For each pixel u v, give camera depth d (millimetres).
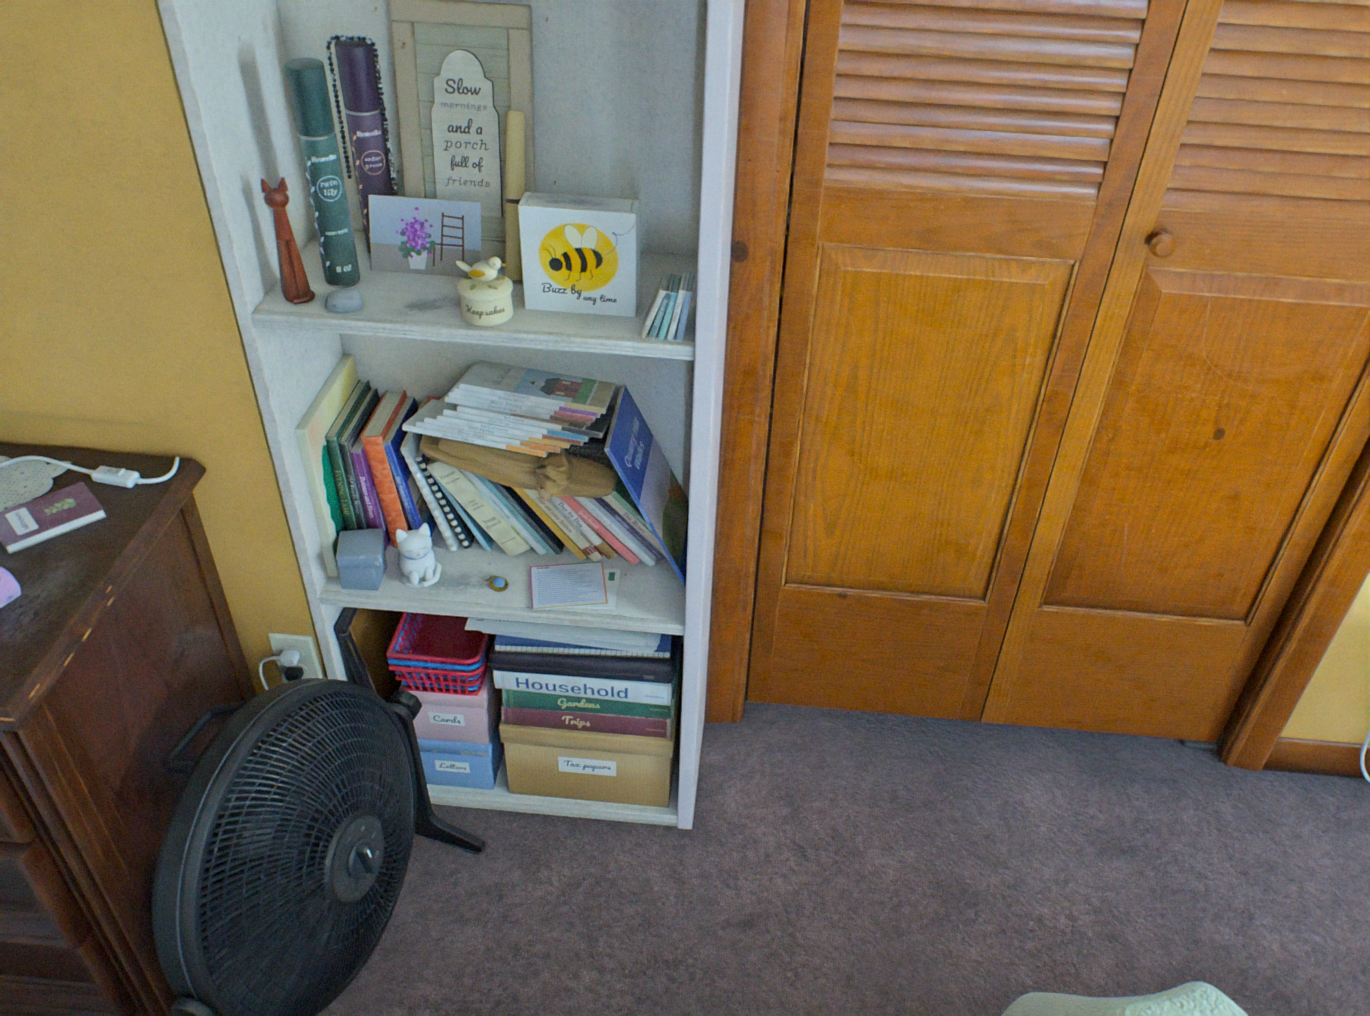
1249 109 1463
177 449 1574
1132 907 1937
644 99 1474
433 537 1849
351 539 1726
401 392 1795
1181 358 1687
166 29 1212
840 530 1946
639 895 1918
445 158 1495
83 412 1546
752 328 1665
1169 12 1389
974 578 1992
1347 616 1939
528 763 1974
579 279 1431
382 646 1949
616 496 1746
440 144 1486
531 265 1424
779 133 1484
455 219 1498
